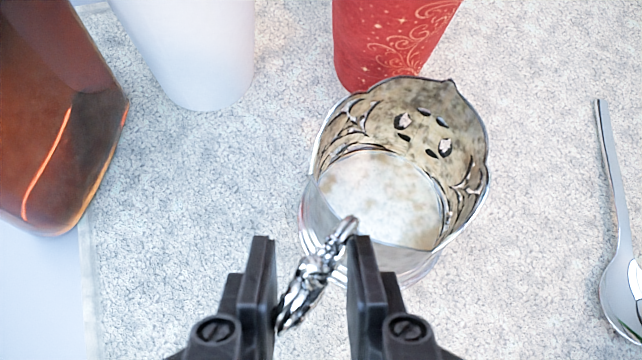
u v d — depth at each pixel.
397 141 0.237
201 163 0.260
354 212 0.238
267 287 0.125
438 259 0.245
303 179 0.259
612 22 0.313
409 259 0.190
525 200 0.260
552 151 0.273
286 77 0.284
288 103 0.277
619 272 0.243
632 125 0.282
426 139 0.222
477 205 0.178
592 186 0.265
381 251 0.179
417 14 0.197
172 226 0.246
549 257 0.248
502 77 0.291
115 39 0.290
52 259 0.240
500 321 0.234
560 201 0.261
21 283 0.235
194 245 0.242
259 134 0.269
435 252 0.189
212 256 0.241
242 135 0.268
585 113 0.284
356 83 0.264
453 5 0.200
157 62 0.227
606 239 0.253
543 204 0.260
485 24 0.307
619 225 0.247
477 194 0.190
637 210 0.261
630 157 0.274
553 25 0.310
